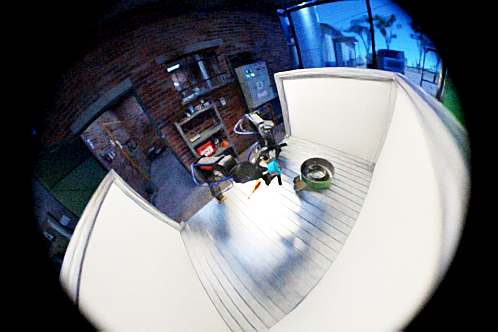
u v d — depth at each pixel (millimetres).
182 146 1867
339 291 171
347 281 176
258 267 547
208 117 1978
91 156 871
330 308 139
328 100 752
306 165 894
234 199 947
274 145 641
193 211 1941
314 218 647
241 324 331
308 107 931
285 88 966
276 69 2468
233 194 1003
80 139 705
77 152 626
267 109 2630
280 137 2745
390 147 370
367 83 458
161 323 157
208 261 634
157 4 533
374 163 684
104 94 797
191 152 2011
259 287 471
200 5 891
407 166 162
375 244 172
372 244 187
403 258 66
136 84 1052
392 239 118
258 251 614
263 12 1509
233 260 609
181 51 1215
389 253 104
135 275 242
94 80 614
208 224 843
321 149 1035
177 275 438
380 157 565
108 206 334
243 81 1874
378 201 307
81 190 571
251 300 422
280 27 1957
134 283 212
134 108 3684
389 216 174
